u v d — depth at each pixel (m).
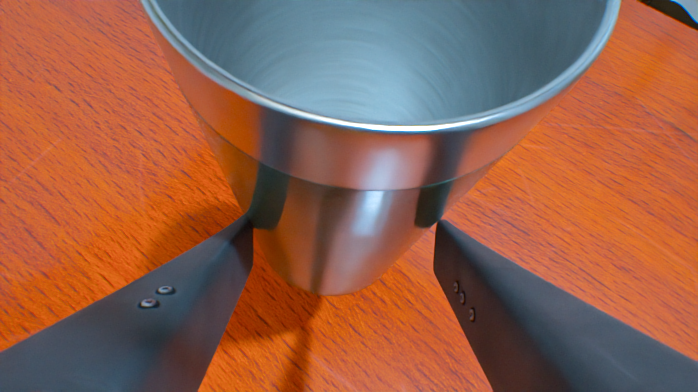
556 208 0.405
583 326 0.082
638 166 0.435
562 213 0.403
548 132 0.450
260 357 0.327
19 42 0.470
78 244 0.362
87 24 0.489
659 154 0.444
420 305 0.353
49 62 0.458
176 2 0.101
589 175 0.426
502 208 0.402
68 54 0.465
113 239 0.366
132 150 0.410
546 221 0.398
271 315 0.342
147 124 0.426
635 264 0.382
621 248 0.389
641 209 0.410
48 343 0.071
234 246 0.131
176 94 0.446
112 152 0.408
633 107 0.474
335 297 0.352
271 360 0.326
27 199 0.379
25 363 0.065
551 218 0.400
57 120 0.422
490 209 0.401
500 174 0.420
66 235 0.365
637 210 0.409
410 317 0.348
